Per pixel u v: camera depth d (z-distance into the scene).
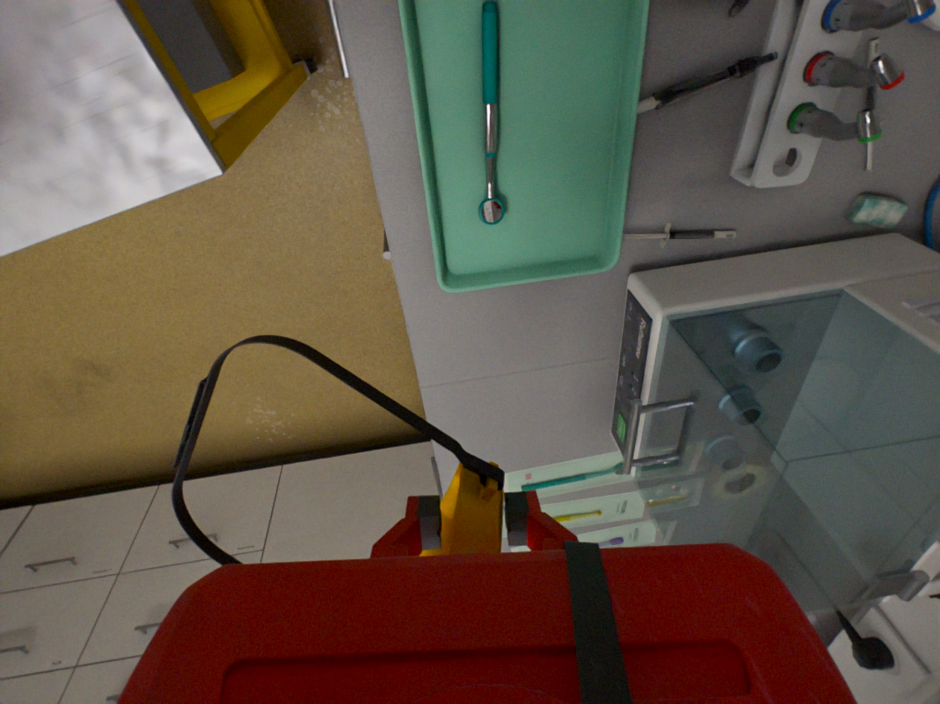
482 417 0.621
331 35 1.118
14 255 1.342
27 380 1.591
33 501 1.906
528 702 0.113
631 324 0.502
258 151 1.250
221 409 1.754
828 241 0.517
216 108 0.988
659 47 0.389
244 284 1.470
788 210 0.490
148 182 0.535
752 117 0.424
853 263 0.463
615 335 0.563
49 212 0.542
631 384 0.529
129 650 1.346
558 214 0.464
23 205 0.535
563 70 0.390
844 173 0.472
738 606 0.147
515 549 0.818
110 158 0.516
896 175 0.479
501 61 0.381
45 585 1.535
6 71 0.462
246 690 0.133
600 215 0.469
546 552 0.172
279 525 1.609
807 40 0.362
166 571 1.524
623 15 0.371
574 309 0.535
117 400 1.679
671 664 0.134
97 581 1.524
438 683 0.132
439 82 0.385
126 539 1.634
